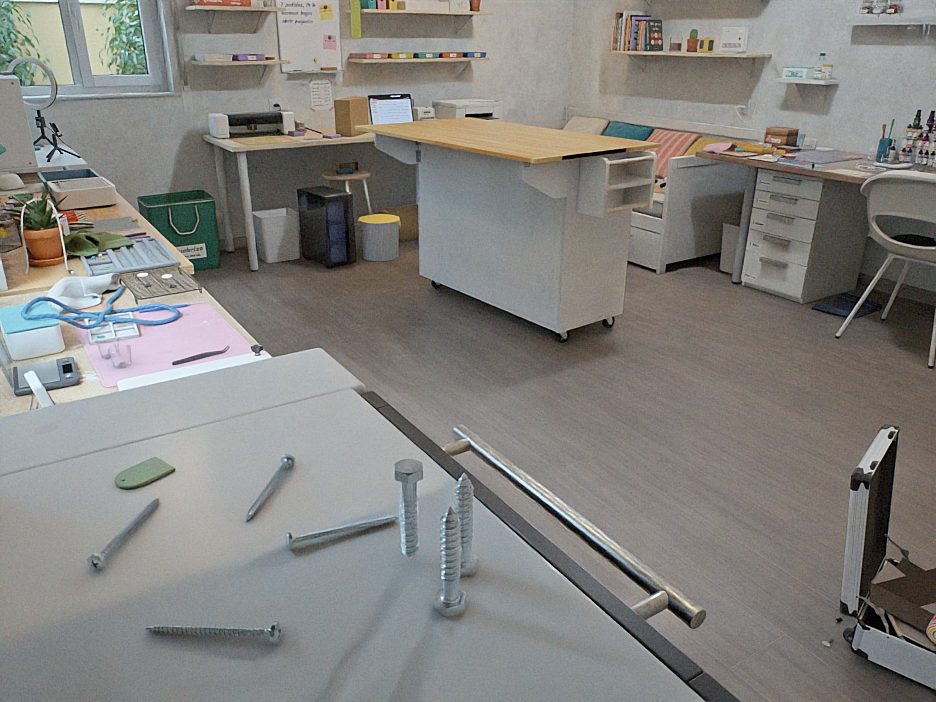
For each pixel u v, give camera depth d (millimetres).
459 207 3808
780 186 4009
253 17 4657
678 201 4436
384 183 5533
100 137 4431
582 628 341
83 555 388
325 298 4130
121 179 4569
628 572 408
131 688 309
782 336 3630
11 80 3399
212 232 4551
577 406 2938
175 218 4405
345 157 5300
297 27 4814
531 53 5836
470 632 339
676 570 2039
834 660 1747
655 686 311
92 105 4353
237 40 4656
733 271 4378
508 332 3667
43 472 461
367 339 3577
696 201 4522
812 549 2125
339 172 4827
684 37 5075
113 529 408
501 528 410
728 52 4631
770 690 1667
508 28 5652
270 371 600
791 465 2540
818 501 2344
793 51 4436
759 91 4681
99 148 4448
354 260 4713
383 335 3625
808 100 4421
